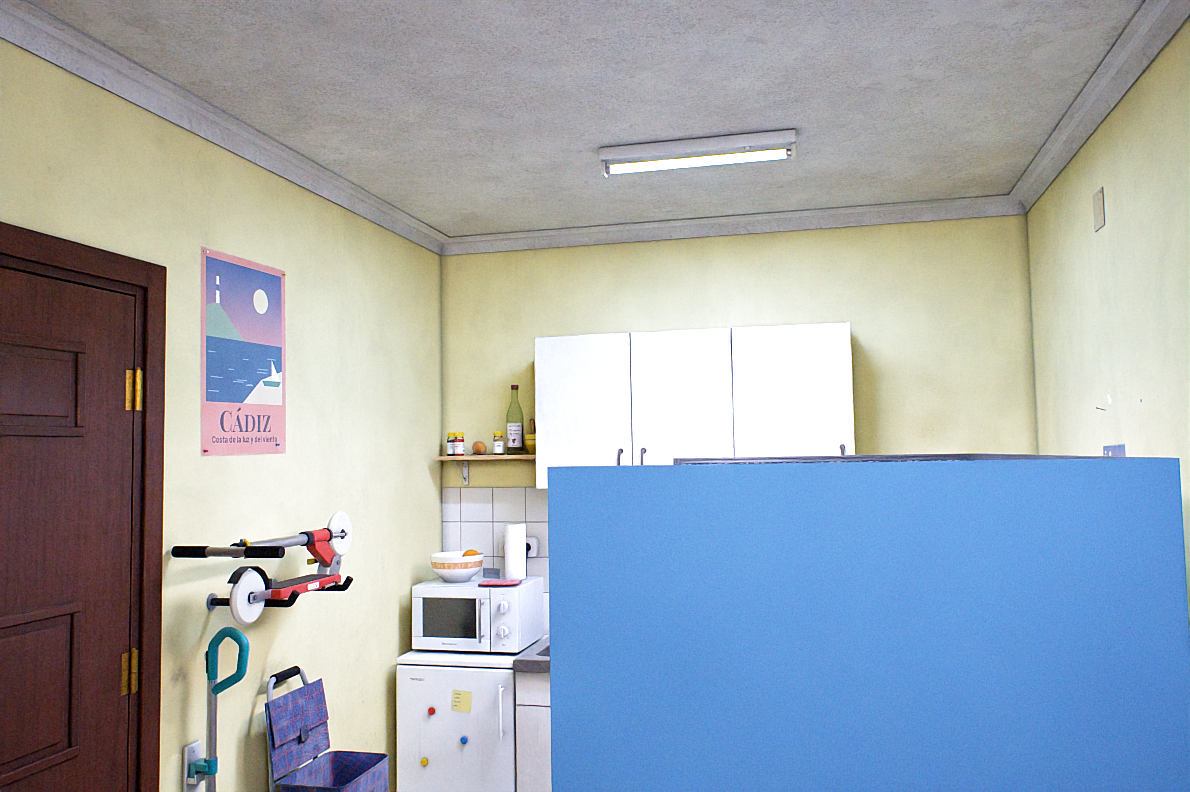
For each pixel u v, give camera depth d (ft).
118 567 7.571
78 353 7.224
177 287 8.361
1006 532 4.761
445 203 12.019
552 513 5.255
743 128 9.409
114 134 7.676
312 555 9.397
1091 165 9.168
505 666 11.506
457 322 13.989
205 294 8.728
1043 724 4.670
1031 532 4.736
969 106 8.907
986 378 12.178
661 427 12.121
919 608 4.824
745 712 4.971
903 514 4.869
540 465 12.478
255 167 9.572
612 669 5.131
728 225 13.053
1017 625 4.723
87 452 7.295
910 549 4.851
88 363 7.335
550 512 5.258
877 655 4.852
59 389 7.021
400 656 11.947
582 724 5.146
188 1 6.606
